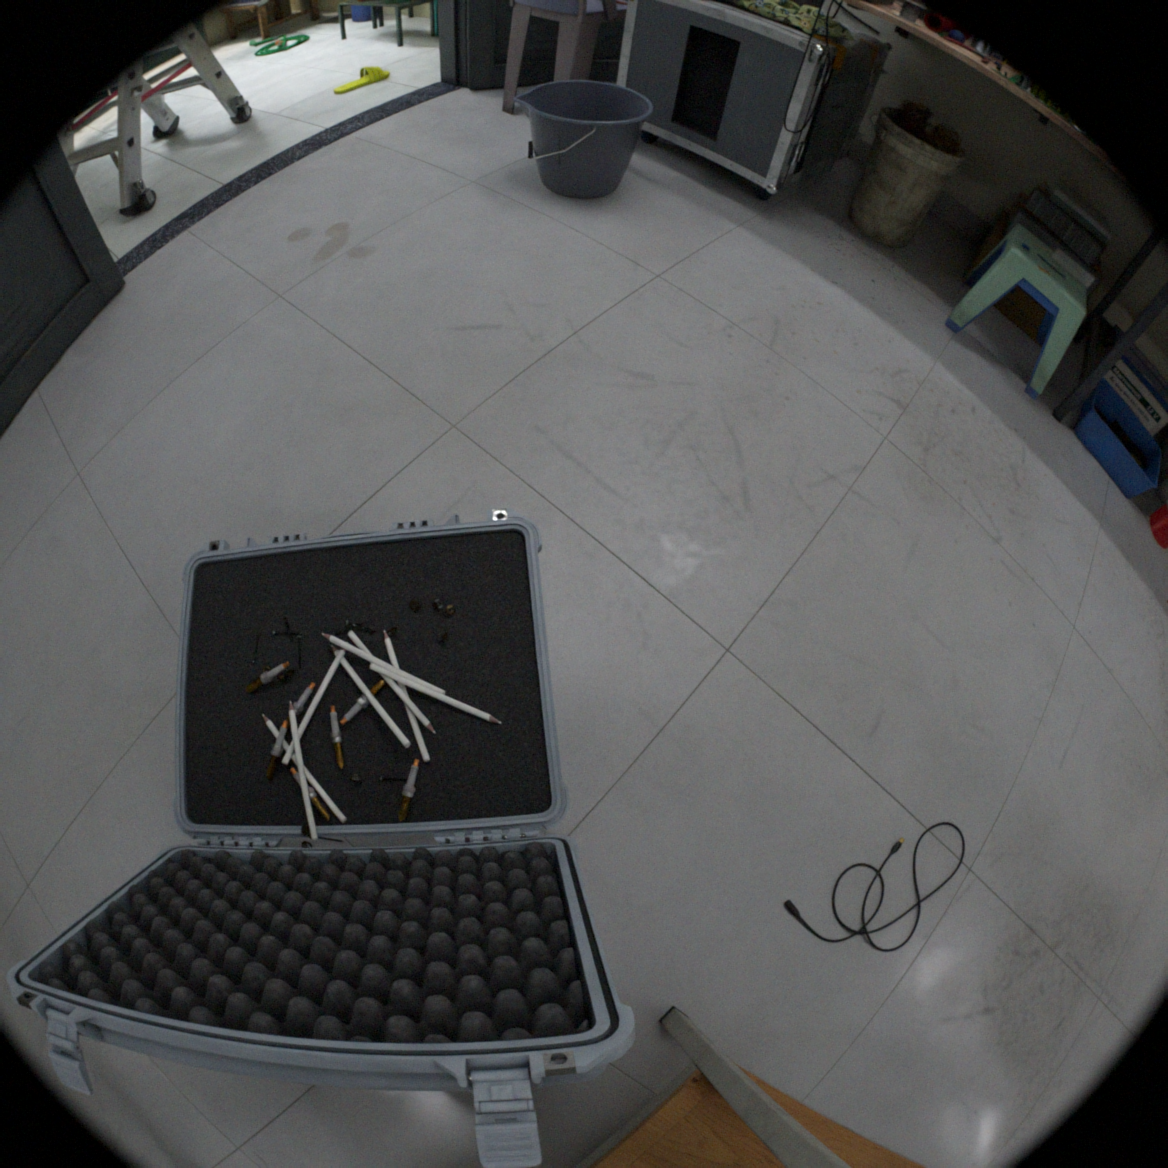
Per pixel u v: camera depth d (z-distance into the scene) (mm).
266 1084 698
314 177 1388
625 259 1286
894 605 1039
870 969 825
